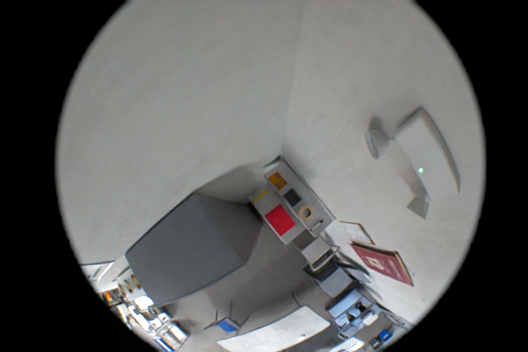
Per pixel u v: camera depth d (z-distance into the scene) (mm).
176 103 271
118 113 162
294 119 704
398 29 102
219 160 640
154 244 566
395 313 862
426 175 189
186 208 646
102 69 74
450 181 123
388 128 289
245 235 952
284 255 2131
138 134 240
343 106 390
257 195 1583
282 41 309
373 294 1522
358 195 605
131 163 271
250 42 262
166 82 211
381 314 1353
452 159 125
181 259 554
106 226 276
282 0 181
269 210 1531
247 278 1982
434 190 174
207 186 765
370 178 468
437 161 149
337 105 410
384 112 274
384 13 97
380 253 617
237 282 1947
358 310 1245
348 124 421
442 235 182
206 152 520
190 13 122
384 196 437
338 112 426
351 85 313
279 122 750
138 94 177
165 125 292
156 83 194
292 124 755
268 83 440
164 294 454
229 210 1071
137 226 480
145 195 404
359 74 267
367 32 165
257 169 1179
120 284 527
